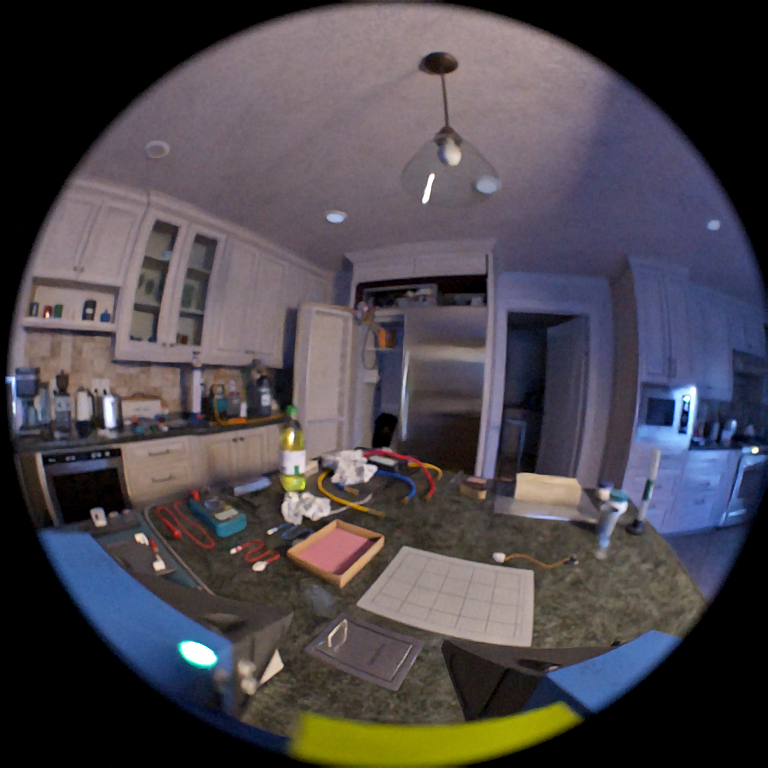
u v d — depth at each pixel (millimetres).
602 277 2083
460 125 819
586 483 2232
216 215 1519
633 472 1563
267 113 701
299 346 2134
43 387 565
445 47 380
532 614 324
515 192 1252
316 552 507
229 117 653
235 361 1986
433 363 2161
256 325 2148
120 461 945
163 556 343
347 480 904
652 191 740
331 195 1460
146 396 1503
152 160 711
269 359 2327
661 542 406
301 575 434
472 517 722
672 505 1345
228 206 1439
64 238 531
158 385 1629
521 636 278
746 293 844
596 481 2187
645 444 1528
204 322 1688
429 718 145
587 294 2218
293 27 242
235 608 51
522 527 648
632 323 1660
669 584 247
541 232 1630
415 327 2219
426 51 413
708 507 1107
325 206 1589
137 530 389
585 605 309
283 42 307
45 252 424
